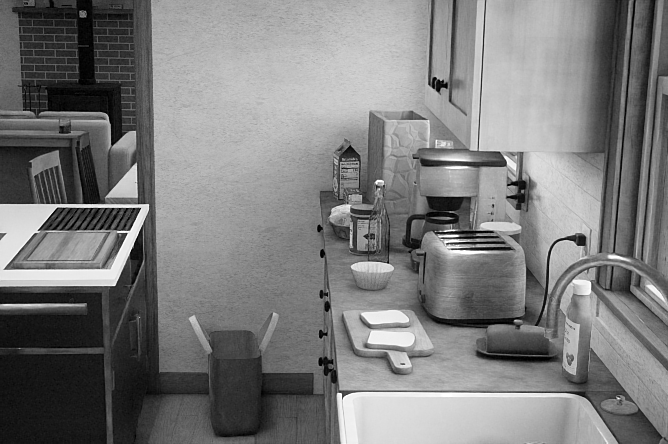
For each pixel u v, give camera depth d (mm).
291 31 4208
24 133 7110
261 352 4519
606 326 2426
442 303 2669
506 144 2393
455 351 2489
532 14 2327
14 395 3112
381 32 4220
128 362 3559
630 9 2256
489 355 2440
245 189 4352
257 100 4268
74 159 7111
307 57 4234
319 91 4267
